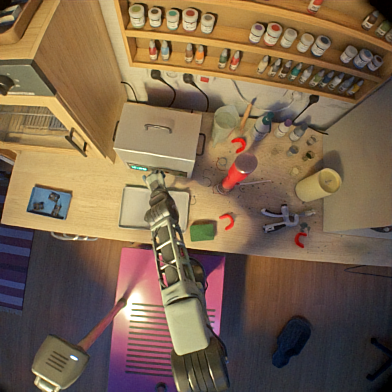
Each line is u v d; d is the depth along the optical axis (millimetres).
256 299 1739
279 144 1032
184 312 492
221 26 621
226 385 429
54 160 960
